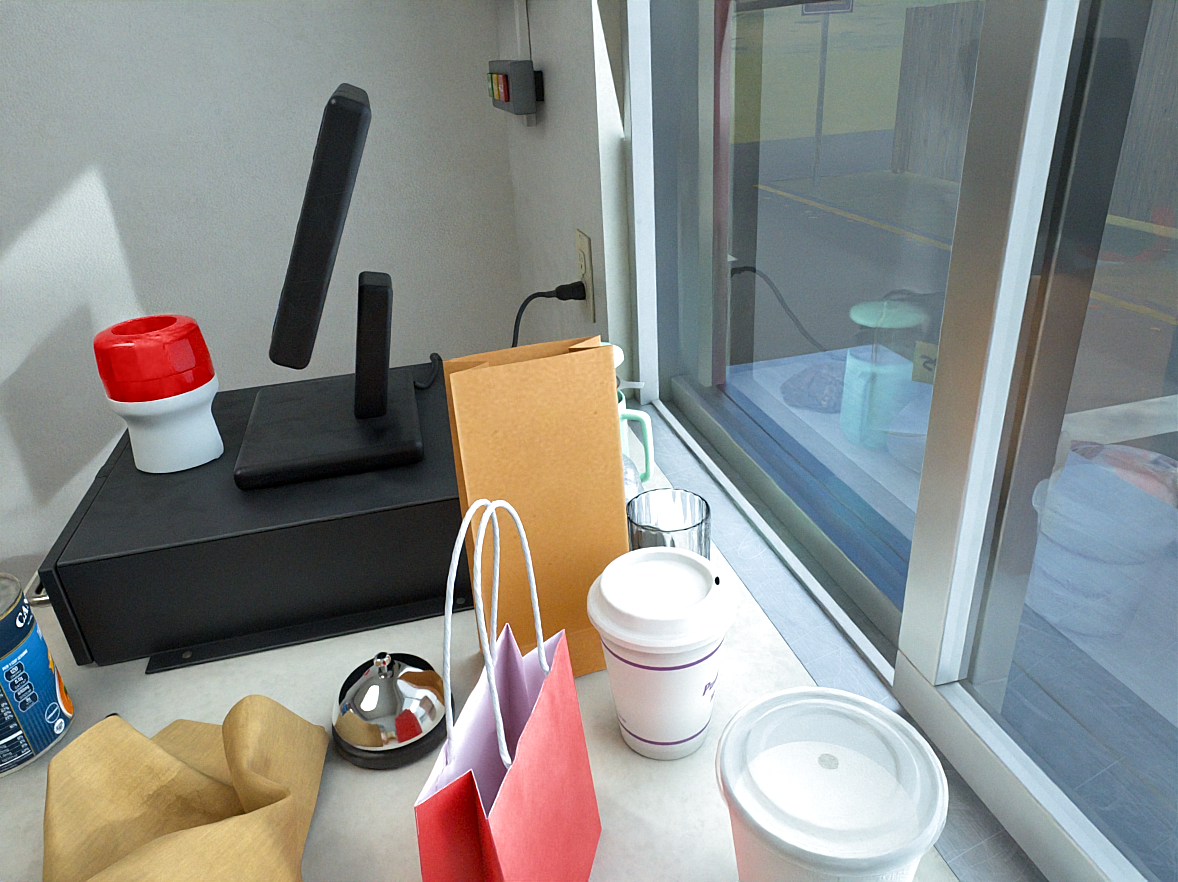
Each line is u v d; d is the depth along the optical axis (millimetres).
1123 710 553
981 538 472
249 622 670
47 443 1598
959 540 469
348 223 1569
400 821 506
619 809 505
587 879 461
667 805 506
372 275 750
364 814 513
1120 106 385
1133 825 475
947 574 482
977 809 490
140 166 1444
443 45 1484
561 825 418
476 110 1542
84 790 490
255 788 455
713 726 561
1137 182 5616
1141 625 628
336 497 677
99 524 659
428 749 550
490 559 554
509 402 521
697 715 521
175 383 705
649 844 482
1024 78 367
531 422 530
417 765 545
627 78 896
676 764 534
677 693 501
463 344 1724
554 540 566
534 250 1480
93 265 1490
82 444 1616
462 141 1559
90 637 641
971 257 419
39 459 1607
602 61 903
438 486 684
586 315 1124
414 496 671
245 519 653
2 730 548
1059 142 379
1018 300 410
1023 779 451
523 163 1447
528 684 425
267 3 1392
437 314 1684
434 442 761
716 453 926
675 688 498
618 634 483
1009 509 475
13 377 1534
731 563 732
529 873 372
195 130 1442
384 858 484
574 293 1096
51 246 1461
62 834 463
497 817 337
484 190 1606
